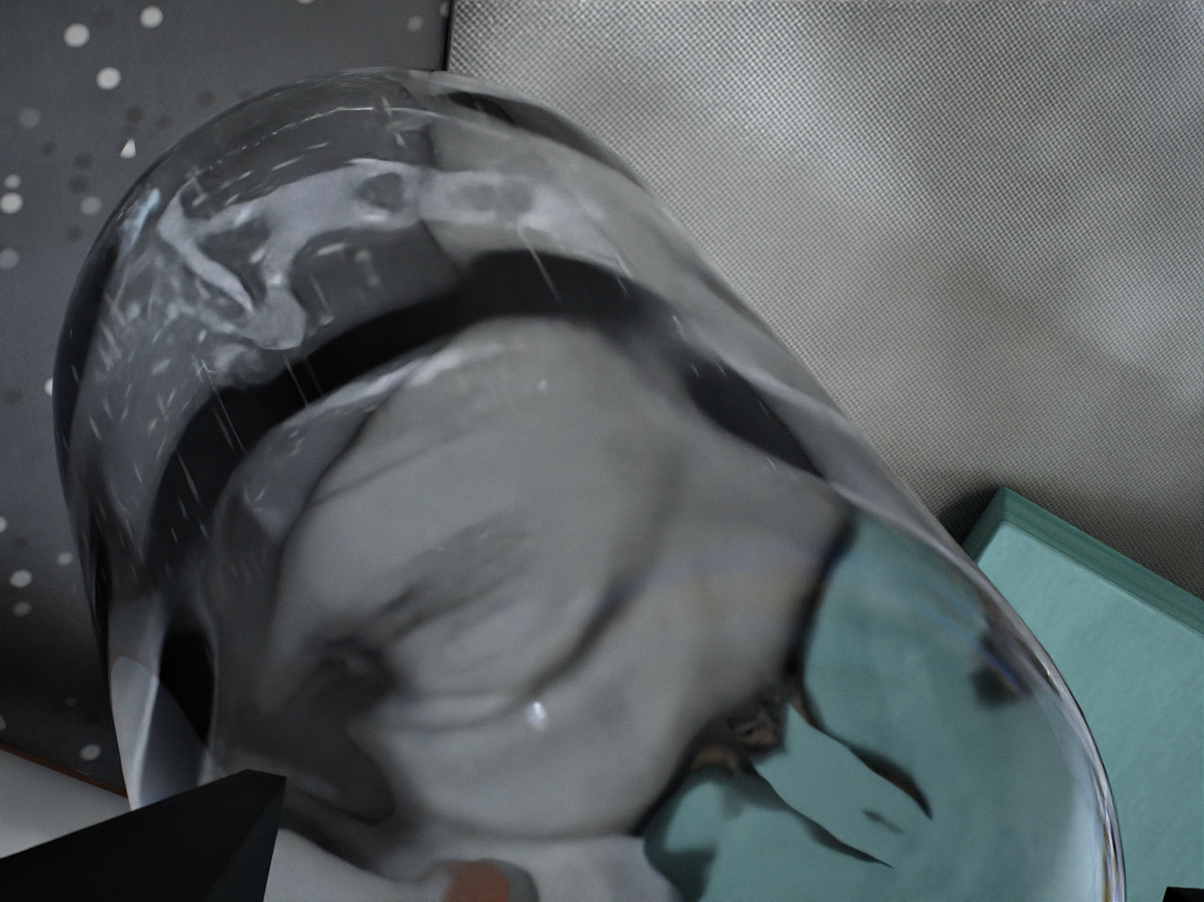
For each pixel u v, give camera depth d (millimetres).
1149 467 312
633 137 255
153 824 91
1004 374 294
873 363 285
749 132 261
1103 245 289
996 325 289
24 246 237
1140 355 301
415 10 240
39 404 247
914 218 276
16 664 262
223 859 88
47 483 252
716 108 257
